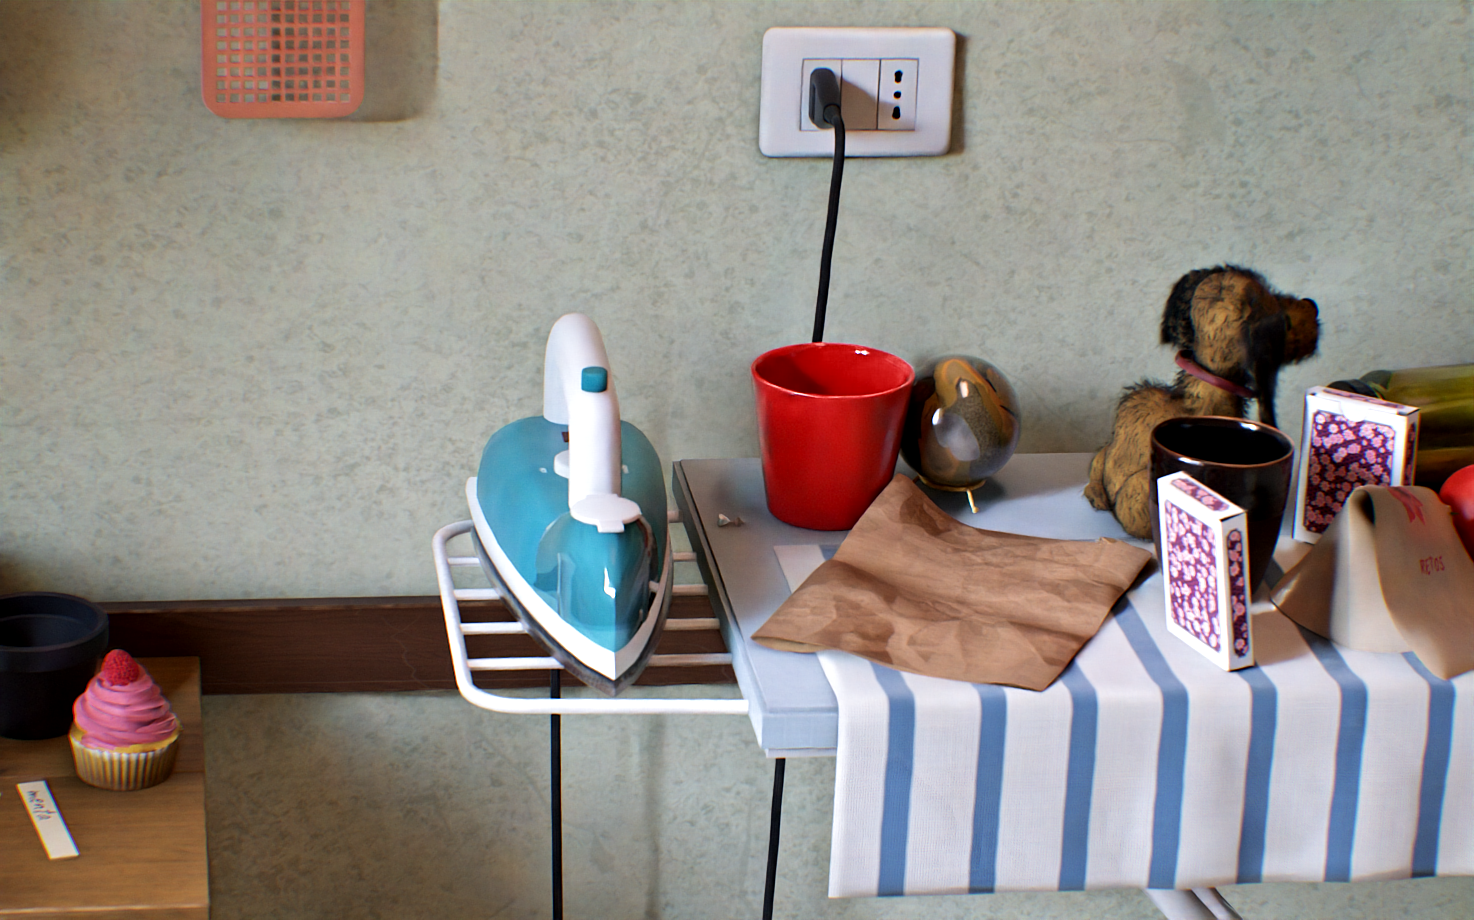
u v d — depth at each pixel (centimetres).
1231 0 246.5
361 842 258.6
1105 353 253.8
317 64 235.4
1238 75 248.4
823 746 214.1
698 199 246.1
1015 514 241.0
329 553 251.0
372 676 252.7
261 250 243.2
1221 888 269.2
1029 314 252.1
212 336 244.7
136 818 228.8
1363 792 219.7
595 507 219.0
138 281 242.8
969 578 230.5
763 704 214.4
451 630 225.5
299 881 259.0
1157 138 249.1
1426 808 220.8
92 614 240.9
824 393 241.8
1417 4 248.4
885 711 213.8
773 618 222.8
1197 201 251.0
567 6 240.5
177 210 241.5
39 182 239.6
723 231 247.1
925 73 244.4
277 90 235.6
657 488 230.4
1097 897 268.1
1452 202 253.6
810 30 242.7
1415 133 251.5
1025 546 234.9
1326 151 251.1
